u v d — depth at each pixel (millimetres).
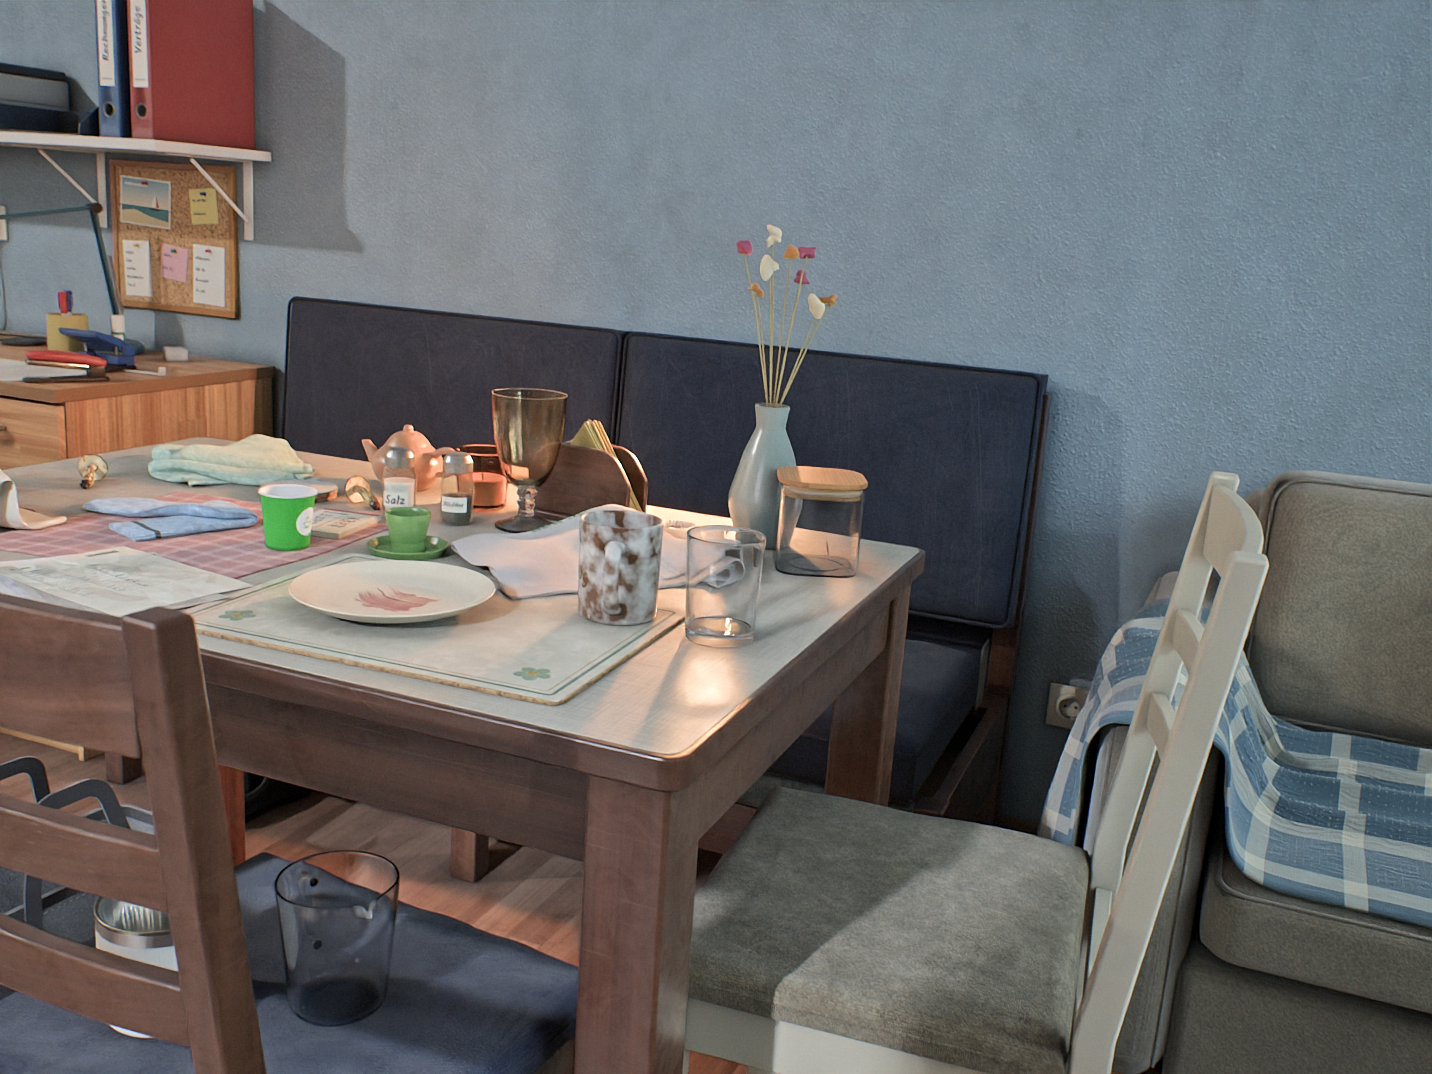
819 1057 1177
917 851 1429
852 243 2379
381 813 2447
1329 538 1898
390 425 2681
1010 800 2469
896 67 2289
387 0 2645
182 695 686
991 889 1358
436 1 2603
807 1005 1160
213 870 726
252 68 2768
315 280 2844
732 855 1391
